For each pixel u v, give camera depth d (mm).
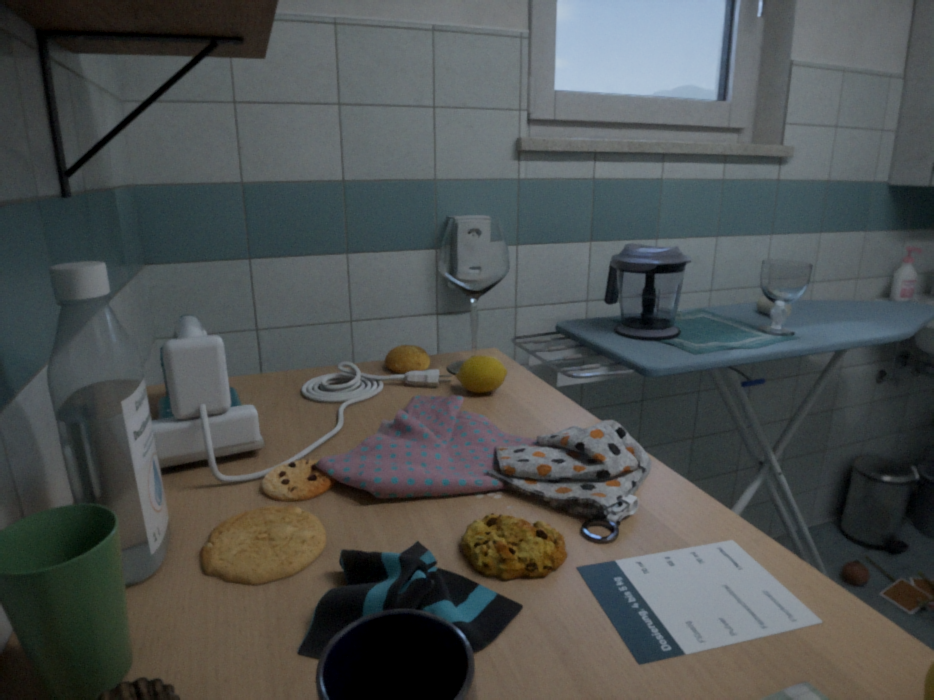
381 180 1252
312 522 523
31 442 487
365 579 444
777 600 435
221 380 616
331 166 1208
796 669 373
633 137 1546
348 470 594
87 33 606
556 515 551
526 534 495
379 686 338
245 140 1139
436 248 1335
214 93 1098
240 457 663
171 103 1078
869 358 1967
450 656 318
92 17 552
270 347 1266
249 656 387
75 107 725
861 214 1770
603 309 1534
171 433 606
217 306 1205
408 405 784
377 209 1264
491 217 1359
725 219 1592
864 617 416
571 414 780
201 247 1164
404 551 494
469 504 570
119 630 356
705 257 1604
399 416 681
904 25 1639
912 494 2294
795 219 1681
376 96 1200
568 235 1440
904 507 1916
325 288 1272
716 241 1603
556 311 1487
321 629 405
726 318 1446
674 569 473
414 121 1240
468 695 274
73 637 329
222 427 629
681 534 520
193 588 451
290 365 1292
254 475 612
